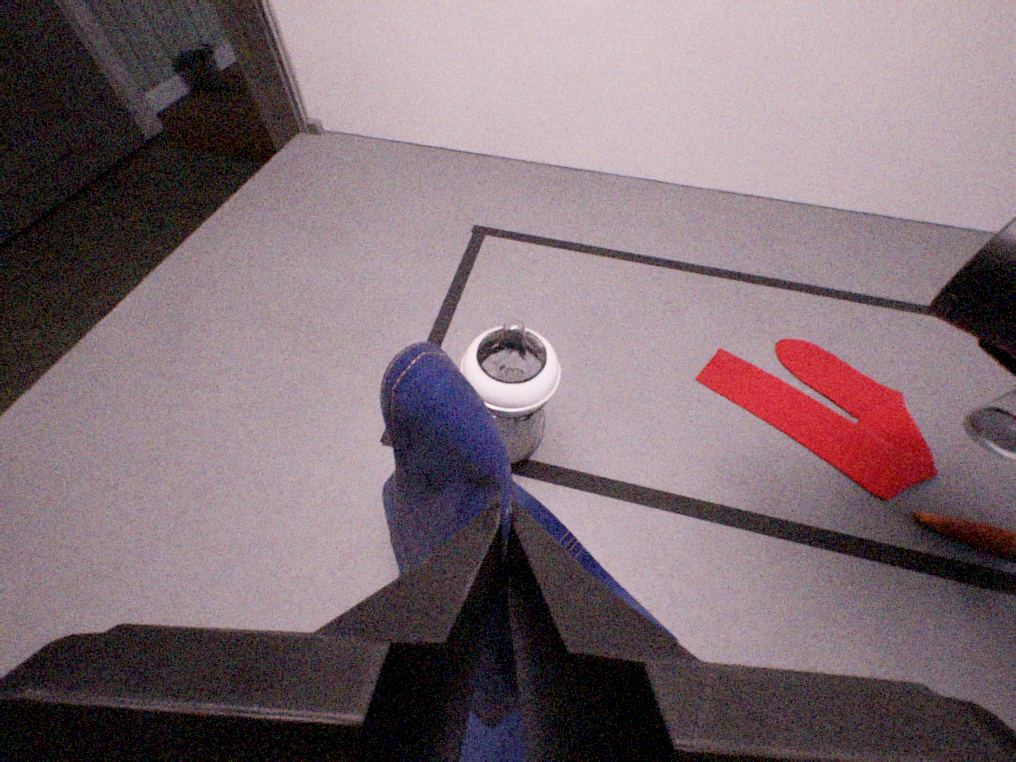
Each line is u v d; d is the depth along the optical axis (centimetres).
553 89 55.4
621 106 55.1
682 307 47.6
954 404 41.1
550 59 52.7
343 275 49.1
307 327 44.5
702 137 55.8
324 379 40.9
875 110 49.2
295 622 29.4
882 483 35.5
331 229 53.8
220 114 254.2
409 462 15.4
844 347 44.9
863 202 57.7
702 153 57.4
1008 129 47.8
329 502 34.2
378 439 37.4
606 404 40.1
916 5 41.7
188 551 31.8
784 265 52.1
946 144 50.3
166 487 34.5
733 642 29.4
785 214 58.2
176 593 30.2
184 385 40.1
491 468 10.9
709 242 54.3
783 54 47.1
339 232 53.5
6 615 29.2
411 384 13.3
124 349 42.3
